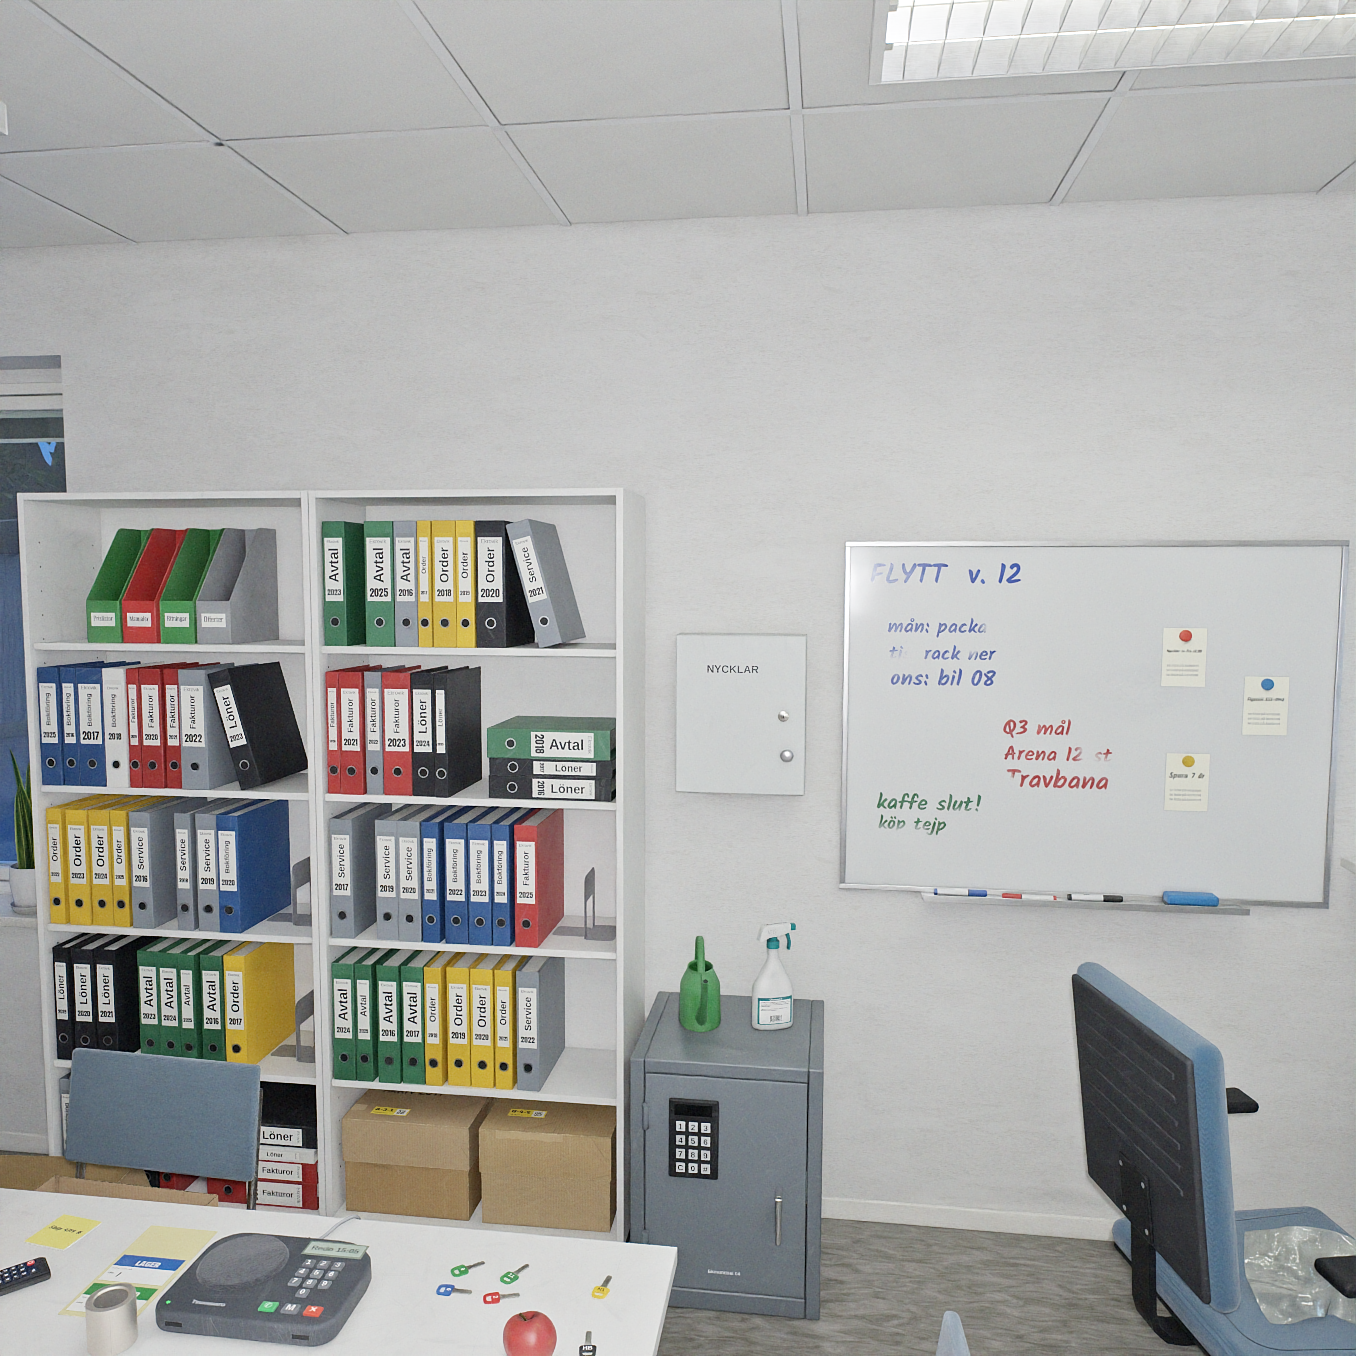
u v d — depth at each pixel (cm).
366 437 301.4
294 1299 148.1
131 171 252.4
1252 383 269.2
